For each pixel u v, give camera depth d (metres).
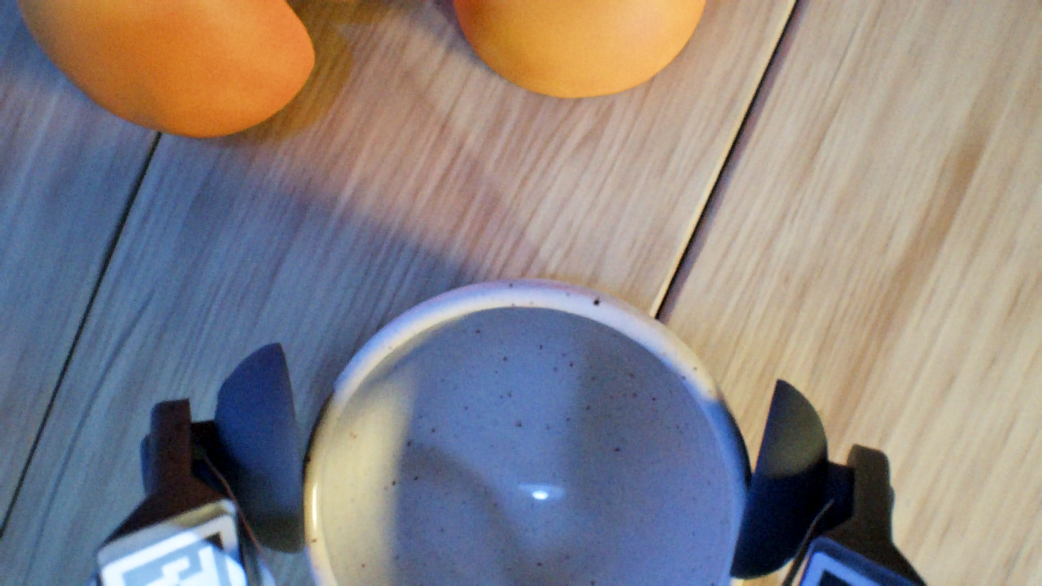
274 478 0.125
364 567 0.163
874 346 0.204
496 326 0.185
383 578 0.167
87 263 0.223
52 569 0.225
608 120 0.210
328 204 0.217
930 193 0.203
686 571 0.164
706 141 0.207
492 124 0.212
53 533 0.225
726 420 0.139
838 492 0.137
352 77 0.216
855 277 0.204
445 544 0.190
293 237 0.218
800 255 0.206
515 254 0.212
